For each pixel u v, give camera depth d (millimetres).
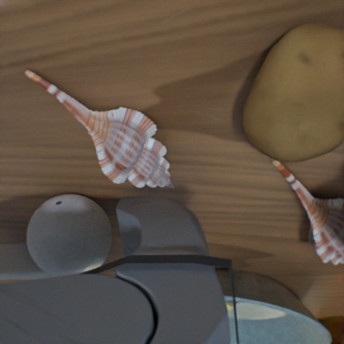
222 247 258
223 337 91
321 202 199
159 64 157
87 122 179
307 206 198
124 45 153
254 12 133
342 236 197
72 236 213
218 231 244
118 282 108
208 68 155
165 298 99
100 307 99
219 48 147
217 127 178
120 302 100
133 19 144
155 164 184
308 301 299
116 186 227
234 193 212
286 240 239
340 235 197
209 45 147
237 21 137
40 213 220
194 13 138
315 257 248
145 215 147
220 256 268
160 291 102
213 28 141
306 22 132
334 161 181
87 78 169
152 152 184
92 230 218
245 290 250
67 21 149
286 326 311
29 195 252
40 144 210
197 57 152
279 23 135
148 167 183
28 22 152
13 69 172
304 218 218
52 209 218
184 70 157
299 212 215
